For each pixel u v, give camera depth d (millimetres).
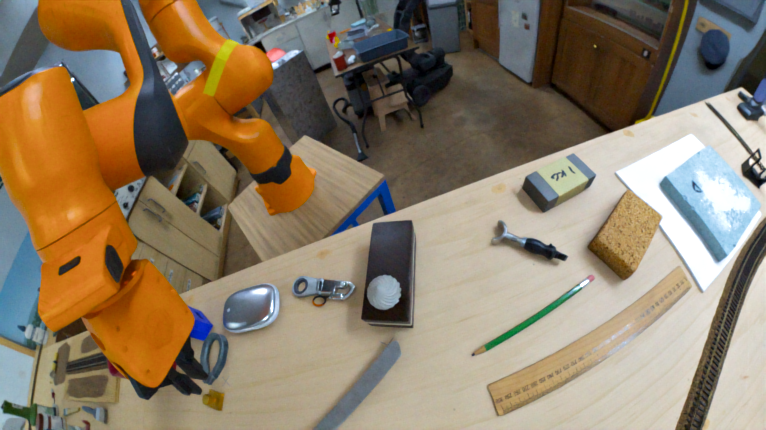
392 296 237
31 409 226
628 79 1113
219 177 2081
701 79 710
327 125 2390
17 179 67
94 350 378
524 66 1962
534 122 1783
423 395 228
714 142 238
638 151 292
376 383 235
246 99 431
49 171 87
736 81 440
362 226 365
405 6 1728
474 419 202
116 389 308
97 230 127
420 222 341
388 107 2021
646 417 136
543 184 289
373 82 1855
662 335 169
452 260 299
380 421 224
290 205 644
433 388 229
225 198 2099
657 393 143
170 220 1383
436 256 308
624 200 238
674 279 188
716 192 186
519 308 246
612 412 156
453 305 270
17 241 575
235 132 463
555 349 212
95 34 147
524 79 2054
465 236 311
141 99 170
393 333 272
